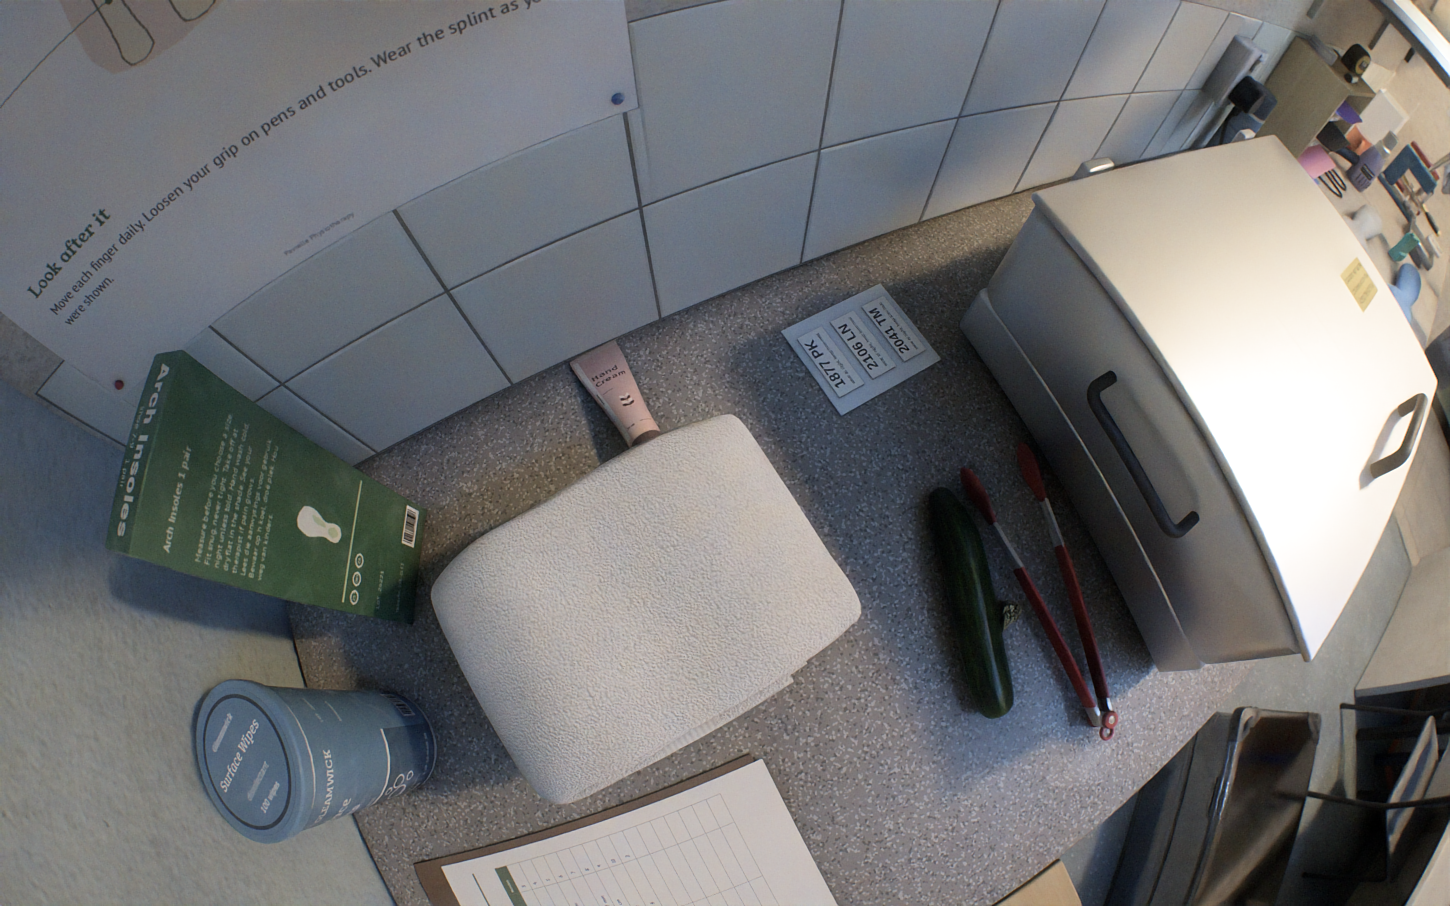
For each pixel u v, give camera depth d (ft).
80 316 0.589
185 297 0.769
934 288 1.847
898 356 1.742
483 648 0.988
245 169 0.666
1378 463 0.909
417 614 1.452
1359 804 2.434
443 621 1.038
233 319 0.895
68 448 0.702
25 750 0.314
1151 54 1.428
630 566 1.044
